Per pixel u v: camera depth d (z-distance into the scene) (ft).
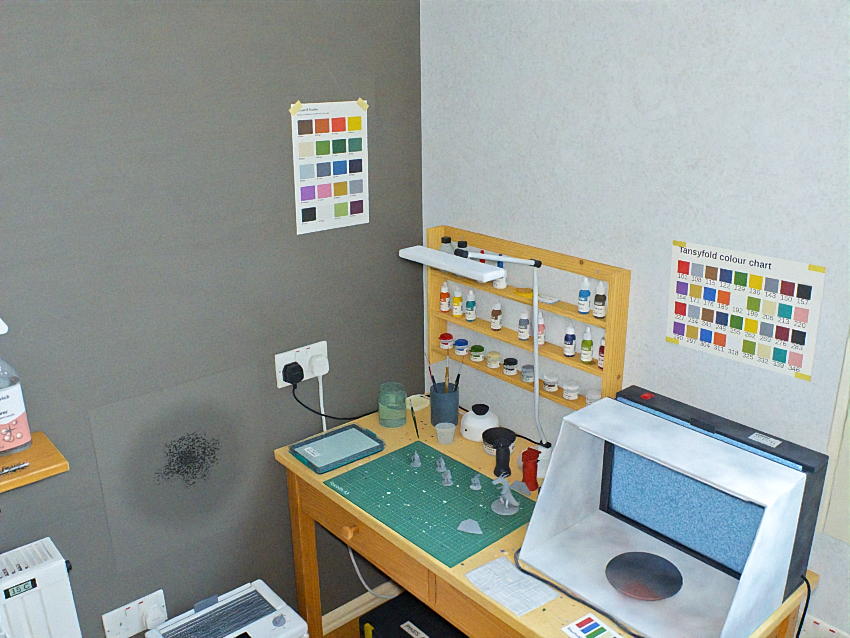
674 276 5.068
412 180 6.684
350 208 6.329
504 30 5.679
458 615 4.997
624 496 5.253
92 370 5.249
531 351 5.948
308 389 6.503
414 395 7.143
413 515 5.409
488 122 6.012
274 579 6.764
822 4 4.001
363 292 6.635
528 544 4.953
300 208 6.019
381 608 7.074
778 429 4.757
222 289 5.752
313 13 5.676
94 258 5.075
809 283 4.398
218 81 5.333
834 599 4.709
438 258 4.838
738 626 4.086
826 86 4.086
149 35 4.948
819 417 4.538
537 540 5.009
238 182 5.624
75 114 4.774
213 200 5.530
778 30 4.207
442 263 4.762
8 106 4.512
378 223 6.558
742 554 4.641
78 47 4.685
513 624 4.460
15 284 4.786
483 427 6.369
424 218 6.847
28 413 5.030
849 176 4.105
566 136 5.480
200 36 5.170
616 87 5.079
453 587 4.967
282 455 6.233
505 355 6.466
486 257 5.026
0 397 4.641
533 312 5.512
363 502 5.568
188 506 6.006
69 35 4.634
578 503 5.223
